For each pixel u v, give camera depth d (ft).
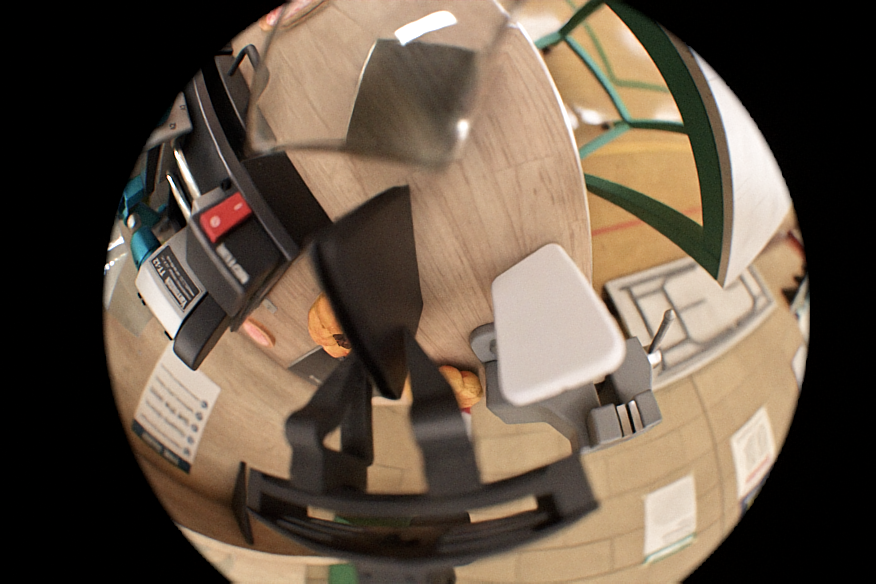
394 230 0.303
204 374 0.537
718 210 0.198
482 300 0.570
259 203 0.218
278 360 1.063
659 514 0.799
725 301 1.741
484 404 3.792
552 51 0.899
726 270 0.259
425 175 0.342
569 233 0.404
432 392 0.242
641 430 0.258
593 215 2.712
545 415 0.570
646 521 0.860
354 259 0.193
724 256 0.249
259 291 0.349
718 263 0.296
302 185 0.318
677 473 1.078
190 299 0.188
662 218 0.570
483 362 0.719
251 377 0.880
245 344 0.901
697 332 2.064
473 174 0.337
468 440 0.185
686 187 1.688
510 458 2.804
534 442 2.835
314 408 0.220
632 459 1.767
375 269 0.248
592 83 1.131
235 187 0.167
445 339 0.707
